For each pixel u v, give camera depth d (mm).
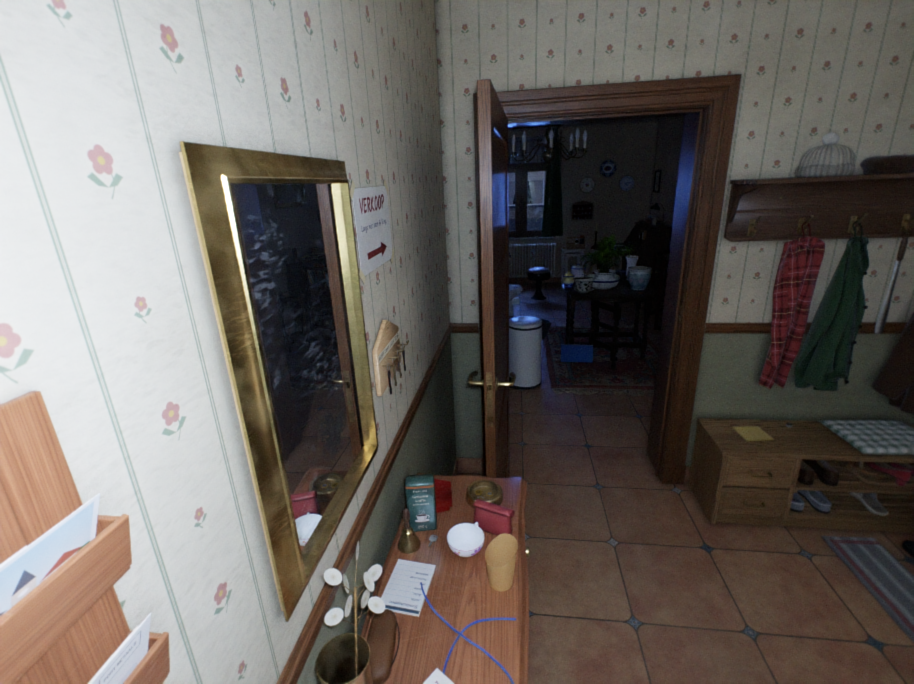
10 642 305
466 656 970
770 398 2493
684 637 1813
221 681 594
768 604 1936
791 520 2342
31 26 360
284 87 750
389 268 1367
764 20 1952
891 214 2091
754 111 2066
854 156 1894
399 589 1130
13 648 308
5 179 342
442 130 2266
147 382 474
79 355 400
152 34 479
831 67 1975
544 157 3870
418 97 1759
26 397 350
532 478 2828
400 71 1489
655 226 6552
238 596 629
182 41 522
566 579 2101
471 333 2599
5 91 342
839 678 1643
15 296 349
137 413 461
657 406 2809
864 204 2092
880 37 1920
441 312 2305
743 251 2266
